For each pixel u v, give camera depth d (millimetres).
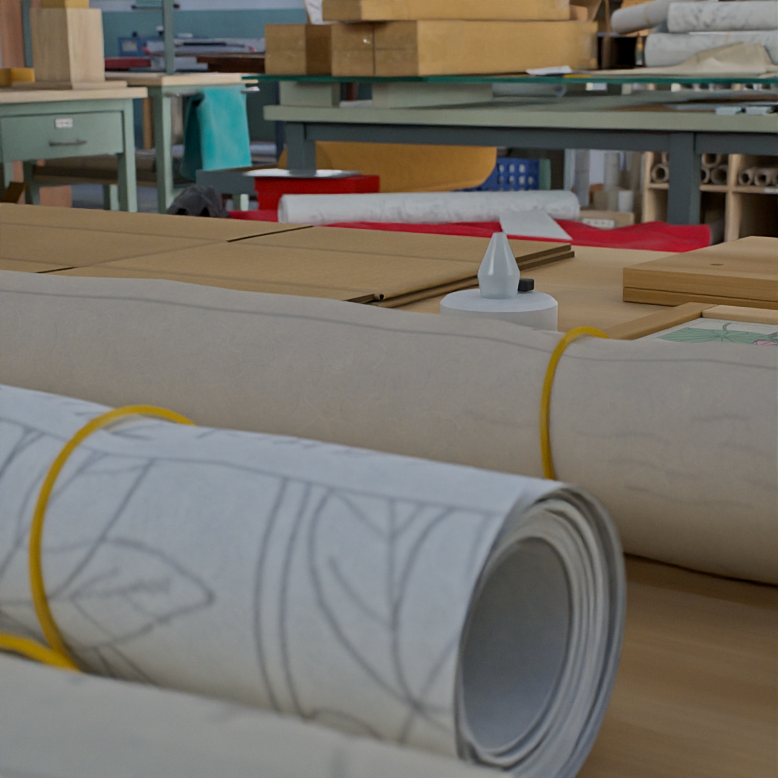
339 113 2869
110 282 360
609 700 243
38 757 126
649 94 3463
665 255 746
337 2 2637
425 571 190
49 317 357
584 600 218
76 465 230
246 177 3071
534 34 2905
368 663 192
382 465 204
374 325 320
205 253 709
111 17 10993
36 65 4332
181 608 209
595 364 293
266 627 201
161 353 338
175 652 212
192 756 121
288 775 122
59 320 355
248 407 324
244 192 3080
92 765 123
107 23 11023
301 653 198
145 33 10855
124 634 218
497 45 2815
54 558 225
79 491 226
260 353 326
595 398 288
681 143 2556
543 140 2697
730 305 587
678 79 2434
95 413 245
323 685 197
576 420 289
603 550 218
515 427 294
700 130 2543
